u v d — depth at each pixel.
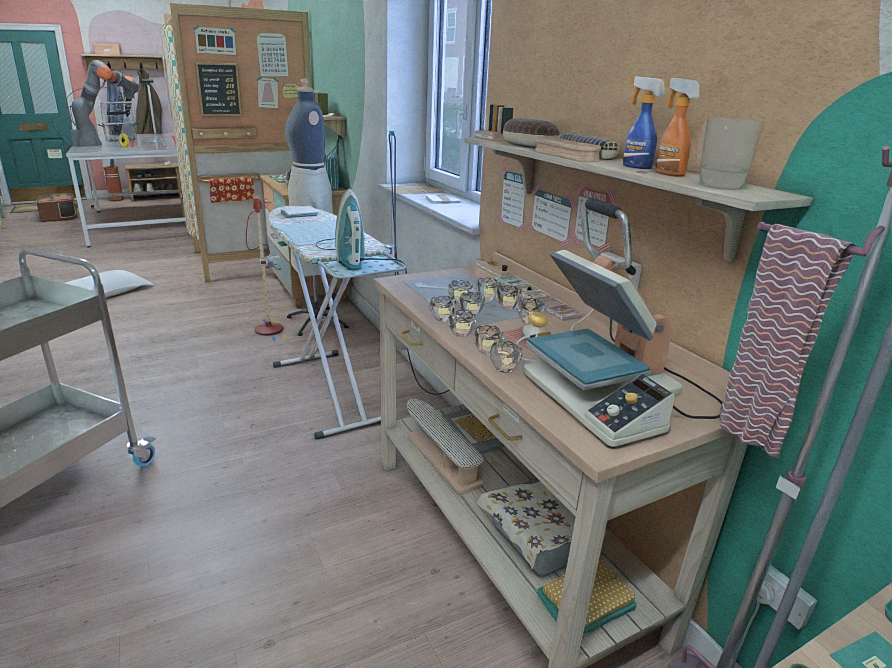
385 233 3.497
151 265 4.926
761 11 1.227
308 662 1.652
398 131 3.265
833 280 1.000
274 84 4.264
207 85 4.046
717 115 1.370
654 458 1.215
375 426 2.800
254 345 3.567
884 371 0.936
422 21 3.087
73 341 3.516
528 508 1.840
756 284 1.110
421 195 3.081
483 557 1.772
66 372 3.157
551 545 1.680
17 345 1.831
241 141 4.312
